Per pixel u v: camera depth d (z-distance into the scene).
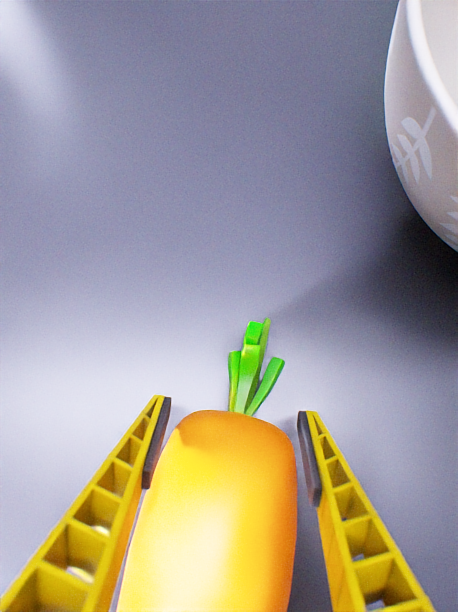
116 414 0.157
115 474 0.108
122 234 0.173
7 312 0.165
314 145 0.184
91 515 0.100
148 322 0.165
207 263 0.171
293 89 0.190
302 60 0.193
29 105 0.186
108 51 0.193
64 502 0.150
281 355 0.163
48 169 0.179
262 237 0.174
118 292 0.168
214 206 0.177
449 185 0.113
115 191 0.177
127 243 0.172
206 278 0.170
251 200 0.177
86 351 0.162
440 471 0.155
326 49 0.195
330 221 0.176
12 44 0.192
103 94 0.188
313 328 0.166
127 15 0.197
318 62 0.193
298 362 0.163
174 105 0.187
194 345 0.163
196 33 0.196
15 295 0.167
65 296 0.167
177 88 0.189
